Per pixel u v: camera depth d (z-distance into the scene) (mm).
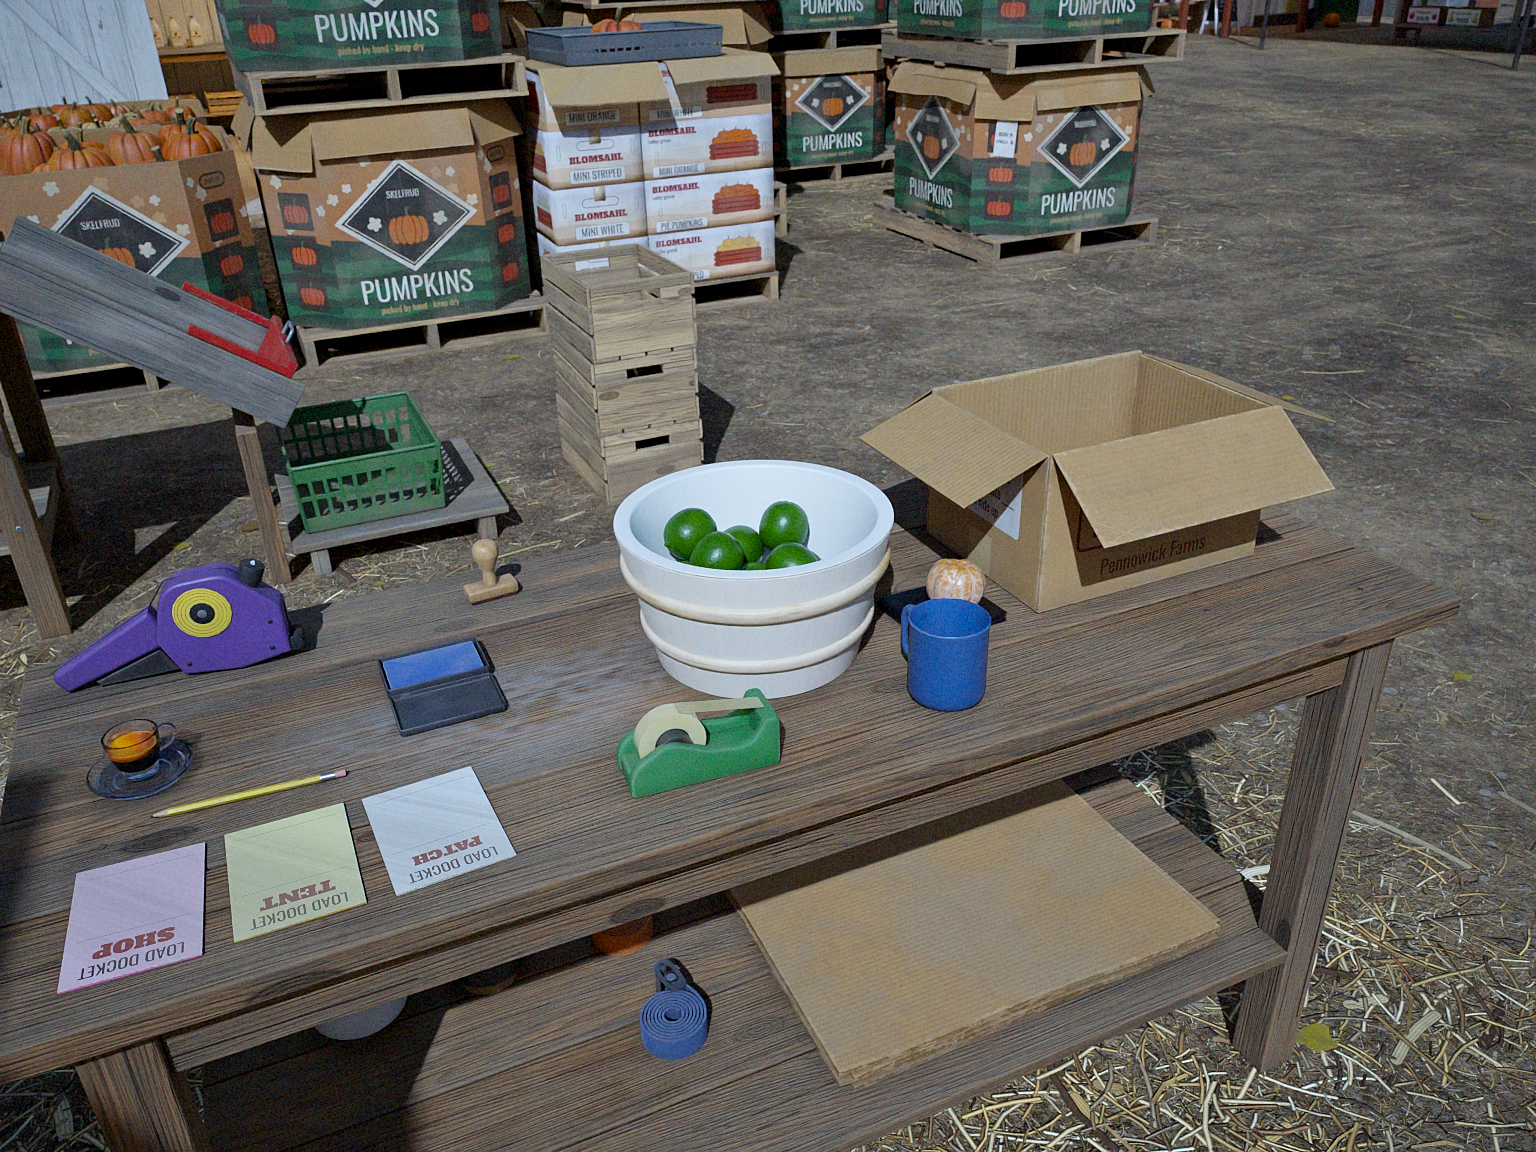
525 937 1100
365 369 4888
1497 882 2110
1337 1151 1658
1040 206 6007
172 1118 1010
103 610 3140
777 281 5567
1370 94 11638
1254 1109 1720
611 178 5067
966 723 1229
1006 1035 1551
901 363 4757
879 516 1286
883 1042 1501
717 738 1180
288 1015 1028
